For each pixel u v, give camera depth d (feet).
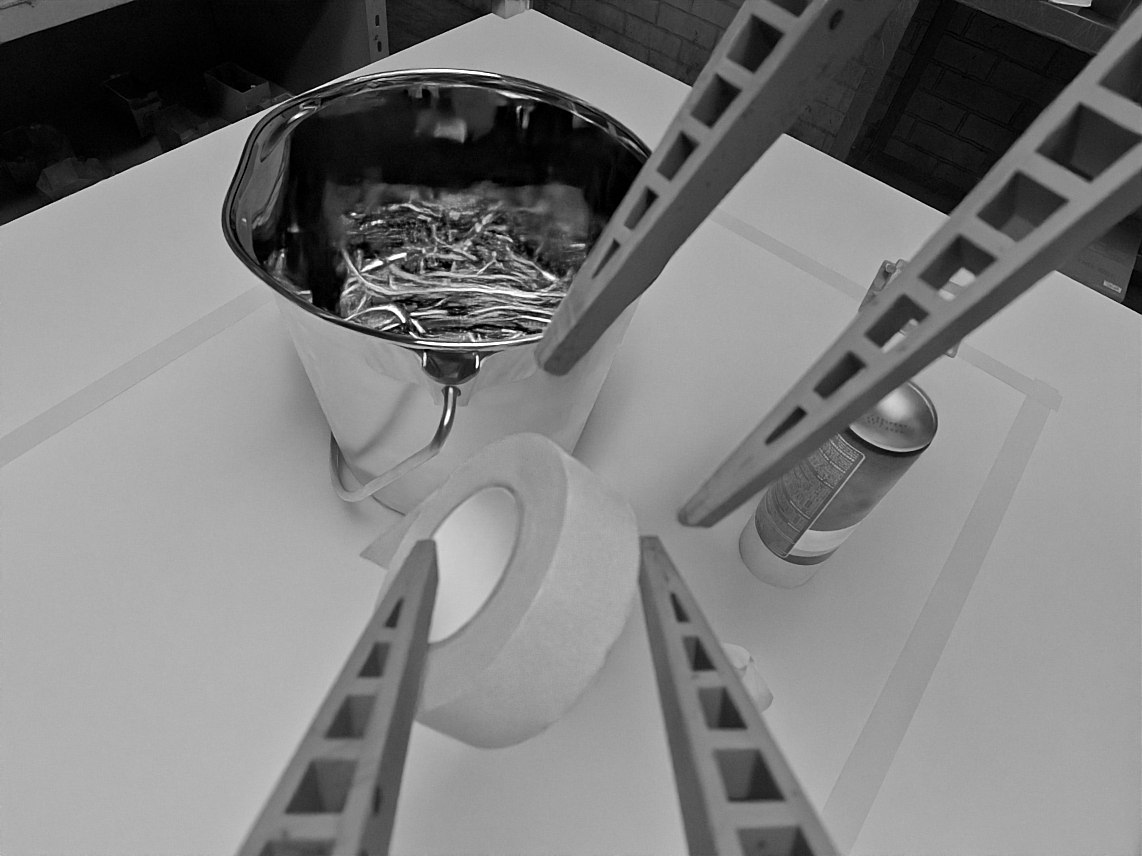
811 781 1.531
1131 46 0.350
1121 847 1.522
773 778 0.315
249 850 0.279
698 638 0.403
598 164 1.626
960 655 1.744
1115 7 4.030
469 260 1.948
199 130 3.717
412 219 1.821
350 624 1.612
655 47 7.624
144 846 1.319
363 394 1.322
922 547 1.916
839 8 0.443
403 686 0.375
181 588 1.613
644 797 1.474
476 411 1.323
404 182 1.742
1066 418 2.269
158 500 1.732
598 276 0.500
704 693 0.369
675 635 0.403
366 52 3.747
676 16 7.282
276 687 1.514
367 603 1.645
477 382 1.211
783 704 1.622
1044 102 5.858
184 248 2.243
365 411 1.378
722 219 2.660
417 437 1.405
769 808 0.299
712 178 0.486
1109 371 2.428
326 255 1.684
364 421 1.419
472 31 3.279
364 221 1.744
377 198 1.731
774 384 2.201
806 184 2.867
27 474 1.729
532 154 1.708
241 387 1.957
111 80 3.862
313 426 1.911
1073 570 1.930
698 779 0.314
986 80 6.011
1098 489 2.111
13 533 1.639
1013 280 0.378
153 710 1.457
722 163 0.481
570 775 1.482
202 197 2.393
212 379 1.961
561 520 0.449
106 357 1.962
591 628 0.446
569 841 1.410
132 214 2.306
